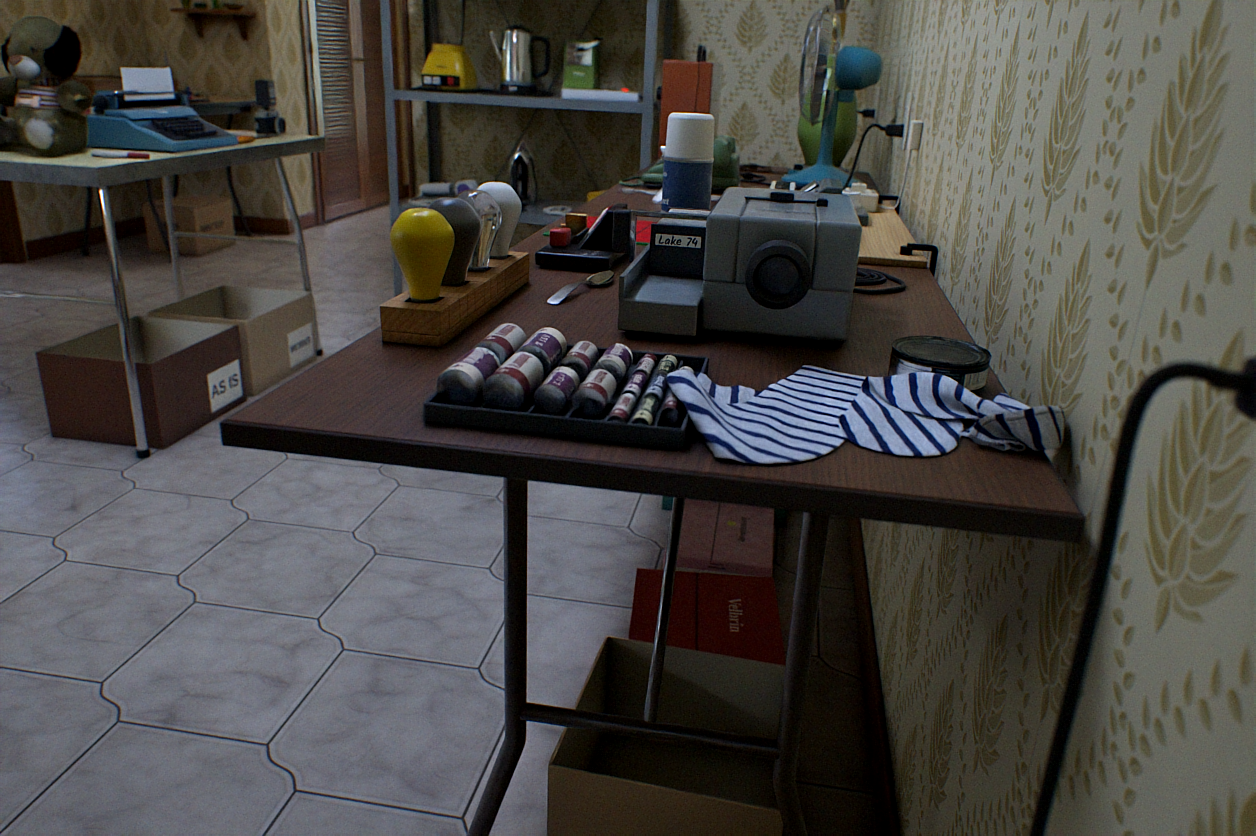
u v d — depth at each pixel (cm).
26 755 140.3
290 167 534.7
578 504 227.7
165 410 246.2
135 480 229.2
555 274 119.4
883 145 245.1
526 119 346.1
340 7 574.5
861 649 172.5
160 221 449.4
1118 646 56.8
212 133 256.5
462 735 148.5
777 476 63.1
